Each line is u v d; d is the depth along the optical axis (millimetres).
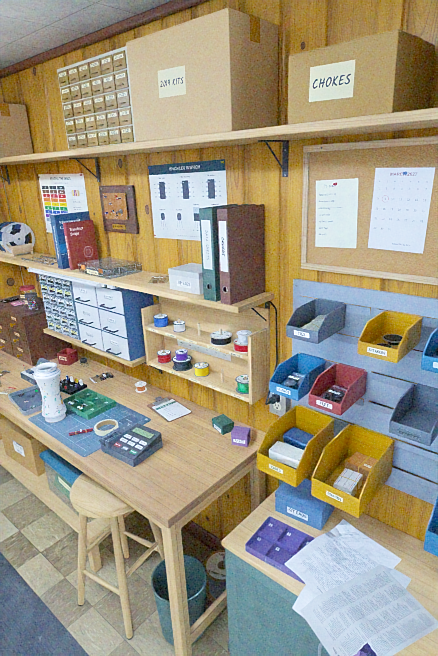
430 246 1137
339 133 1123
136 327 1931
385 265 1228
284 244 1444
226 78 1143
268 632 1410
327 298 1377
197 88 1211
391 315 1241
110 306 1921
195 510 1487
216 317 1724
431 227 1123
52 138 2145
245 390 1620
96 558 2089
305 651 1312
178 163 1645
